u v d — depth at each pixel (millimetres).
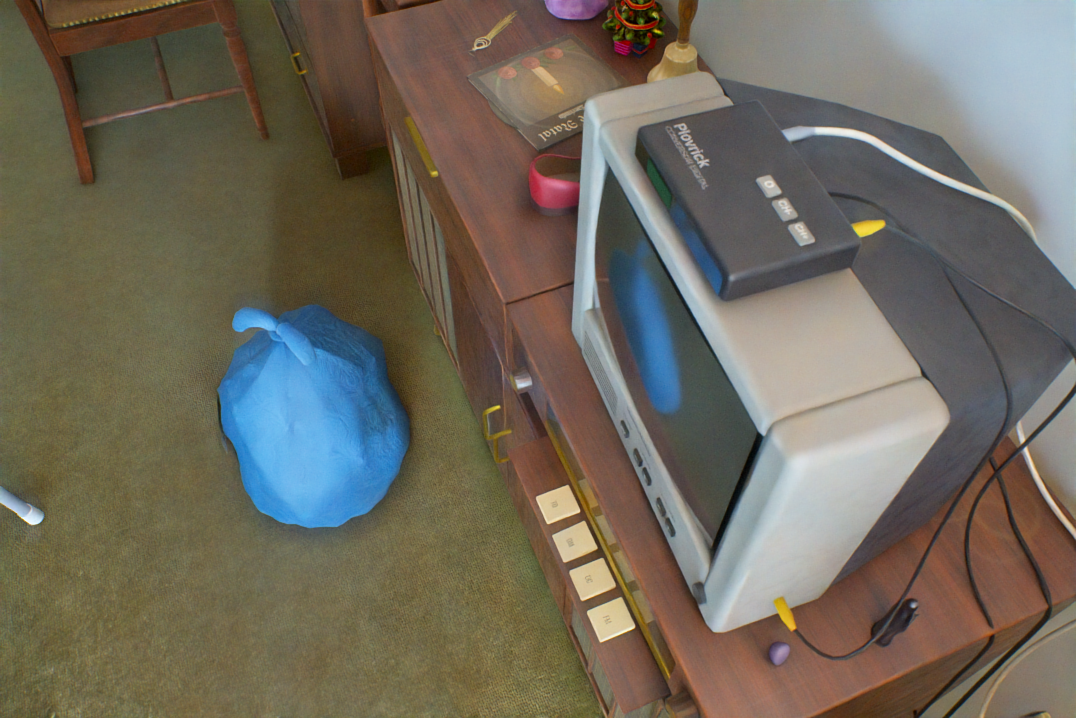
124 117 2136
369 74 2041
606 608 1011
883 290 653
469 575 1671
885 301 645
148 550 1693
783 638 847
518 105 1260
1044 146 827
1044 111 815
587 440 965
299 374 1506
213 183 2236
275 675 1566
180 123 2359
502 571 1676
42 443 1819
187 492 1761
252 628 1612
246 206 2193
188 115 2377
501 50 1338
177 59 2507
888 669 832
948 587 877
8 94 2417
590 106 755
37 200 2198
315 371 1518
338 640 1601
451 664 1579
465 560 1687
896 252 691
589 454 955
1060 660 1030
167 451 1811
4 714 1526
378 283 2061
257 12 2632
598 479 939
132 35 1968
